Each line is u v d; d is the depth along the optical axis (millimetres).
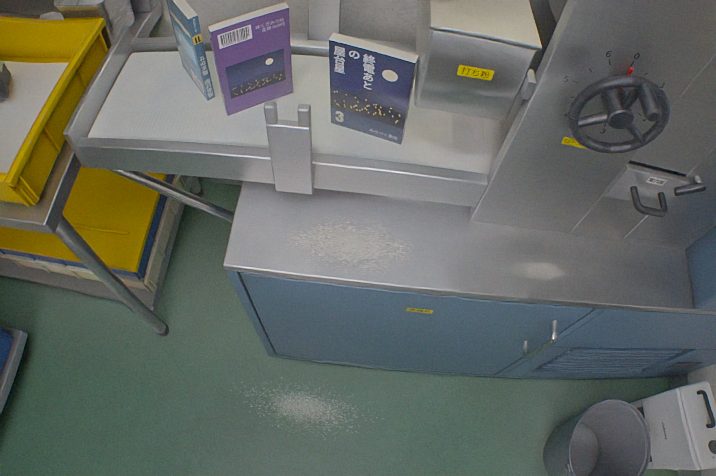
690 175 585
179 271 1480
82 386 1269
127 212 1160
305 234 747
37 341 1313
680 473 1249
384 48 560
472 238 766
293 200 774
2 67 793
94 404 1249
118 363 1321
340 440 1287
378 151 706
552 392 1384
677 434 1046
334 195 783
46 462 1146
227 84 661
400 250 746
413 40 1024
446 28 455
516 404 1363
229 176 722
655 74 440
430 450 1288
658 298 740
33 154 632
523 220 758
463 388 1379
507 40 457
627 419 1161
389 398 1353
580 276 749
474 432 1319
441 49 484
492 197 708
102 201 1169
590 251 772
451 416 1338
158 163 701
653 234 749
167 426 1253
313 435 1287
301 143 601
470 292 724
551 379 1404
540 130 561
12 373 1150
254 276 742
